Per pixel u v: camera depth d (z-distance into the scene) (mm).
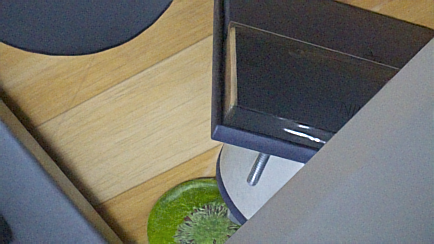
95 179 428
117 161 424
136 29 217
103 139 418
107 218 437
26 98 408
